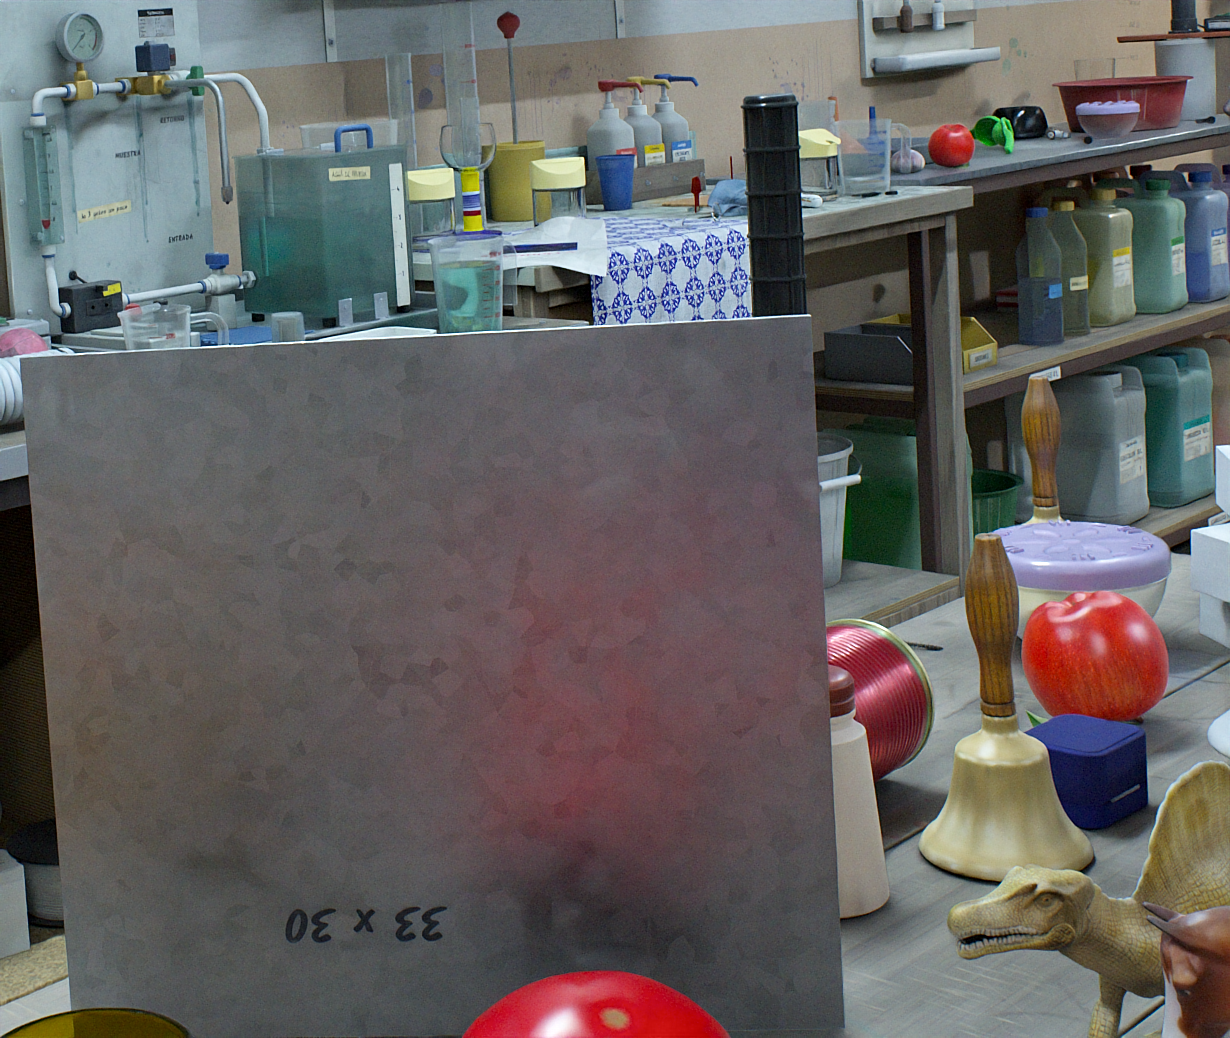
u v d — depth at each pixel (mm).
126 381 928
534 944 931
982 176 3874
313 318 2998
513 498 914
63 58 2831
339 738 932
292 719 934
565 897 928
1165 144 4353
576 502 912
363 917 937
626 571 912
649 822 921
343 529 923
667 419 904
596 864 925
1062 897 778
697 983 925
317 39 3411
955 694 1349
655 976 927
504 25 3576
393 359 914
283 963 944
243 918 944
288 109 3372
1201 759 1210
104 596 937
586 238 3207
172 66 2955
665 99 3902
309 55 3400
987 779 1074
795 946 919
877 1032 918
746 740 913
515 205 3575
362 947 940
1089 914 784
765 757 913
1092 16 5084
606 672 917
